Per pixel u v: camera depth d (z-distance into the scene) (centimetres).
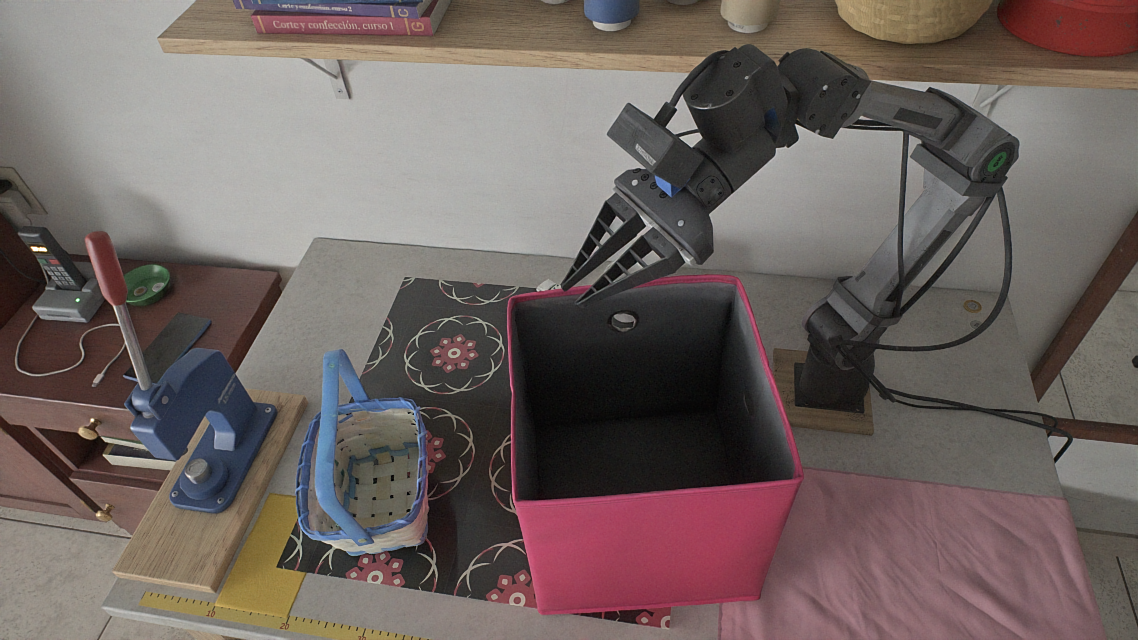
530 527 73.8
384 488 103.5
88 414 133.6
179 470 106.0
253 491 103.1
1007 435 103.9
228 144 127.2
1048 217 109.6
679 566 82.6
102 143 132.3
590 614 90.9
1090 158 101.6
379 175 126.4
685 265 129.5
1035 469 100.2
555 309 90.0
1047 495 97.7
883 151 106.3
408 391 114.8
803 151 108.6
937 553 93.4
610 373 100.0
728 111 61.0
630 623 90.1
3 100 128.8
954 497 98.2
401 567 96.3
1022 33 77.1
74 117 128.8
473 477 104.3
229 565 98.3
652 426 106.2
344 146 123.1
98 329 139.3
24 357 135.8
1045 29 75.0
